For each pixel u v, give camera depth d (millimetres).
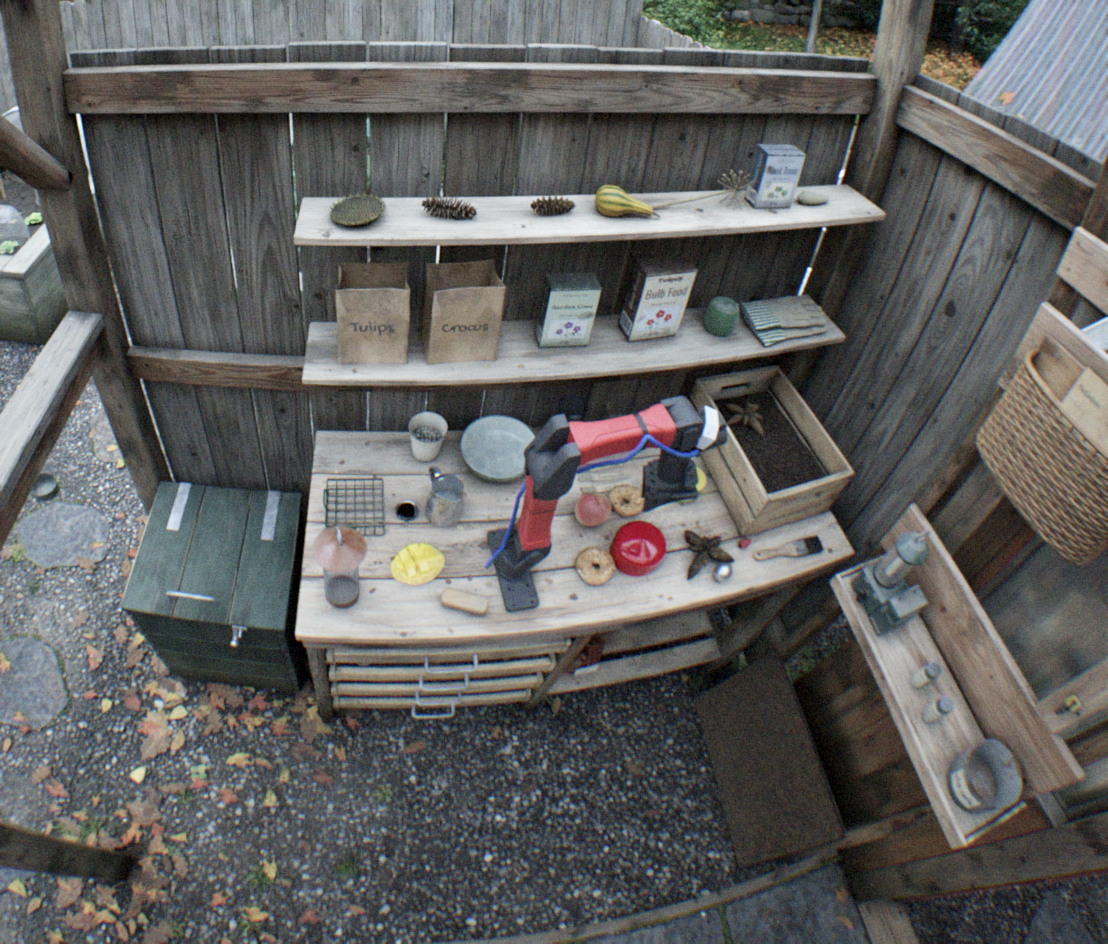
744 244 1207
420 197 1189
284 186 1192
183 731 1153
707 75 1028
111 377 1312
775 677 908
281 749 1123
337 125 1138
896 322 959
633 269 1139
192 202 1216
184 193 1209
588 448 812
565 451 809
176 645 1170
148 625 1125
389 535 1107
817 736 791
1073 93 1103
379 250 1239
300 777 1038
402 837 852
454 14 4558
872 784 524
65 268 1194
